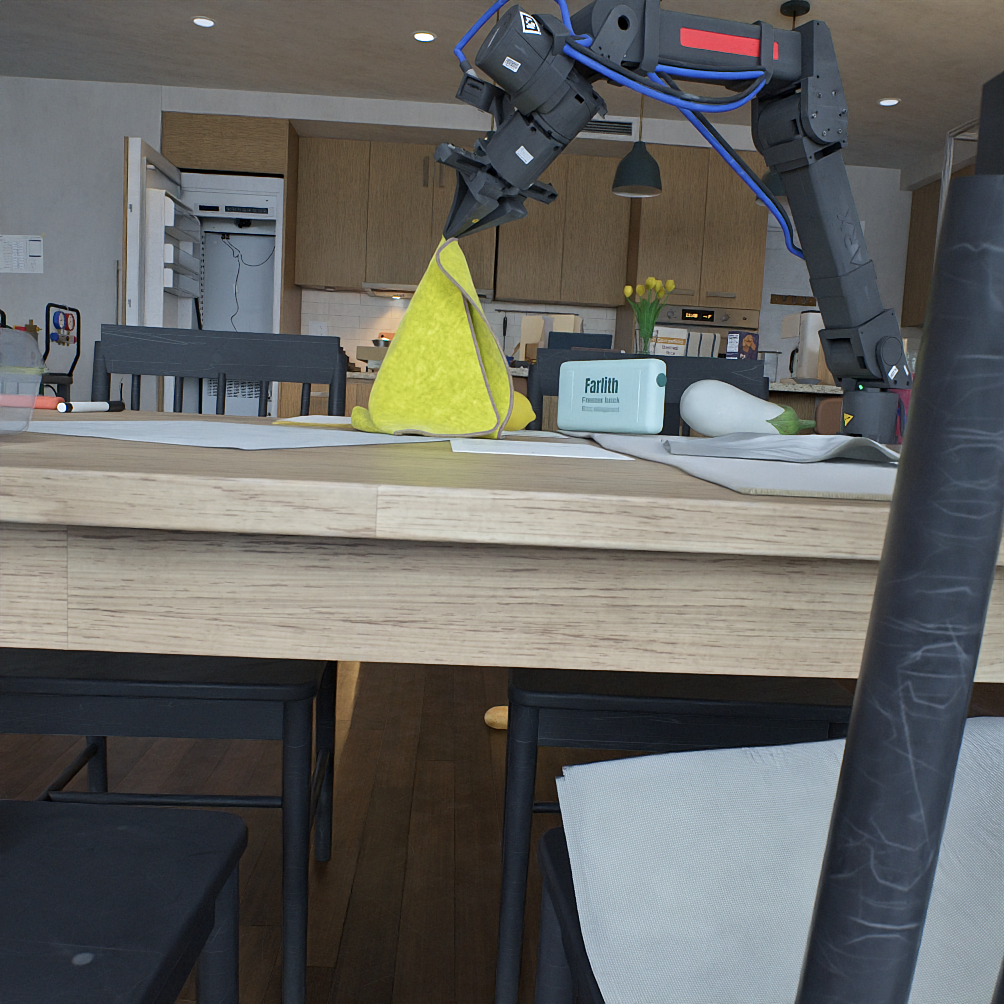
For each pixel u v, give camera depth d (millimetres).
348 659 475
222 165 5251
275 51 4561
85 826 677
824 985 264
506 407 943
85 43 4556
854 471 659
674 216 5416
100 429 717
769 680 1147
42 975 503
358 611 472
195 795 1285
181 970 606
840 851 258
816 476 568
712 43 866
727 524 415
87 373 5317
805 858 586
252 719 1054
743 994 493
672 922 548
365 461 537
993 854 541
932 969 510
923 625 233
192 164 5242
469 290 910
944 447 224
